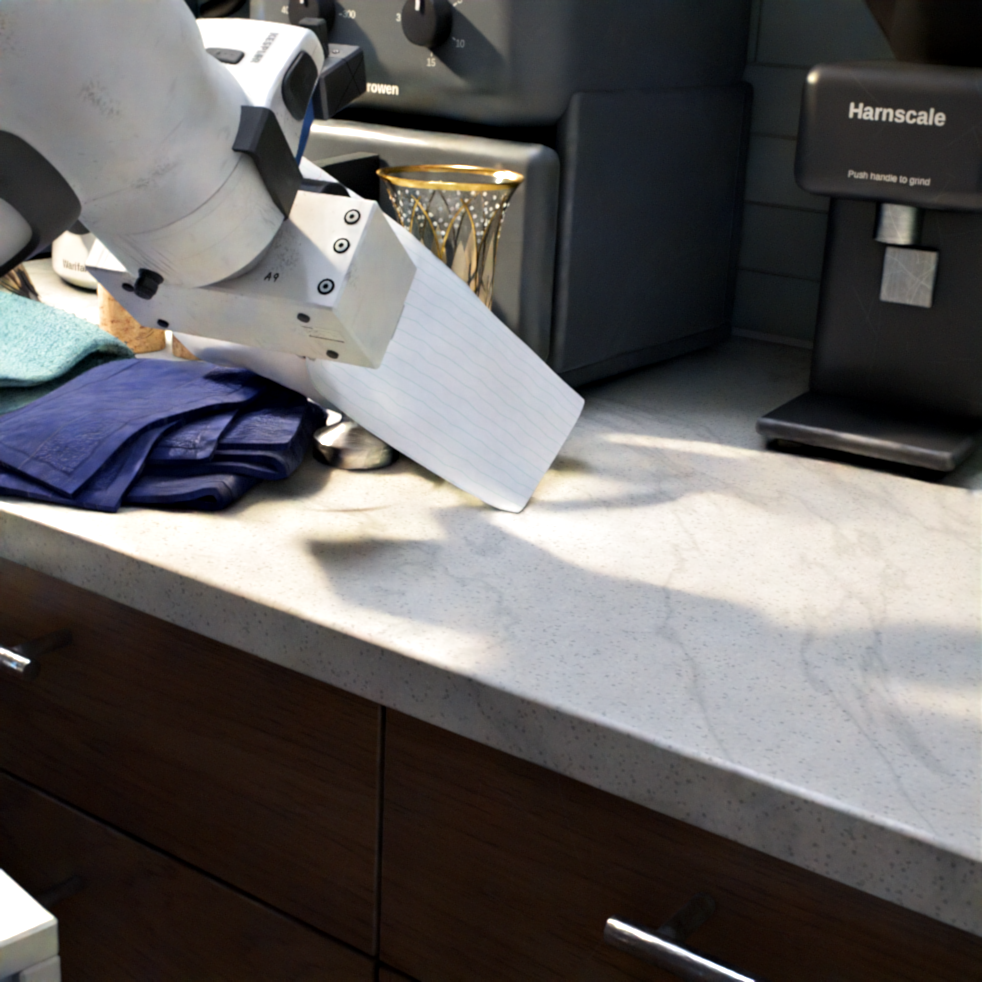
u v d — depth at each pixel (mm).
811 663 610
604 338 986
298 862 719
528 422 804
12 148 539
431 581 675
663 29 954
